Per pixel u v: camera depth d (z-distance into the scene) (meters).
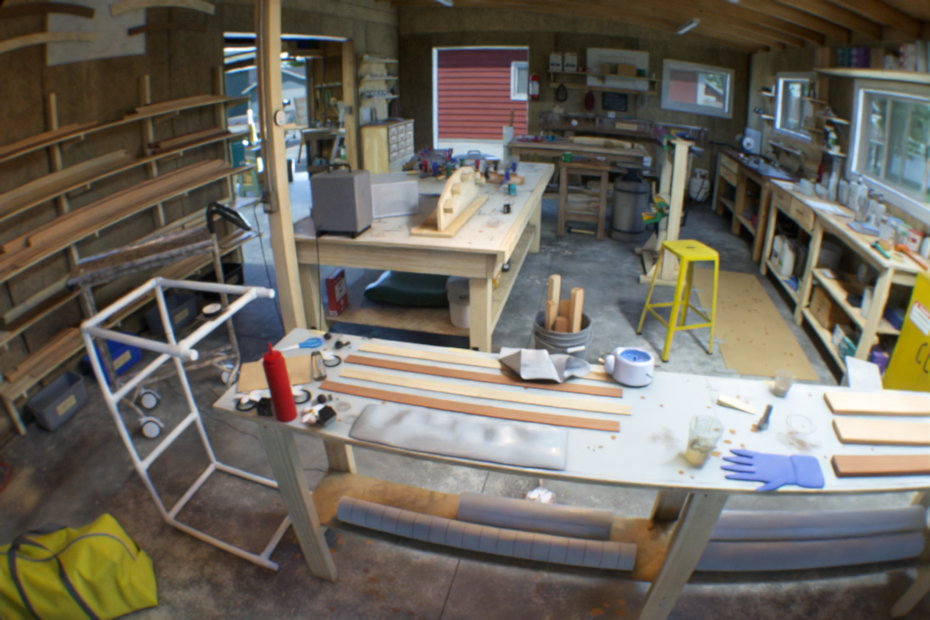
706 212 6.215
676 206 3.654
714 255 2.697
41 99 1.890
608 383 1.300
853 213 3.009
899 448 0.949
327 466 2.103
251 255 4.601
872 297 2.282
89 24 2.055
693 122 6.645
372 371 1.350
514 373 1.347
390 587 1.553
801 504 1.778
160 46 2.777
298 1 4.341
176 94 3.103
